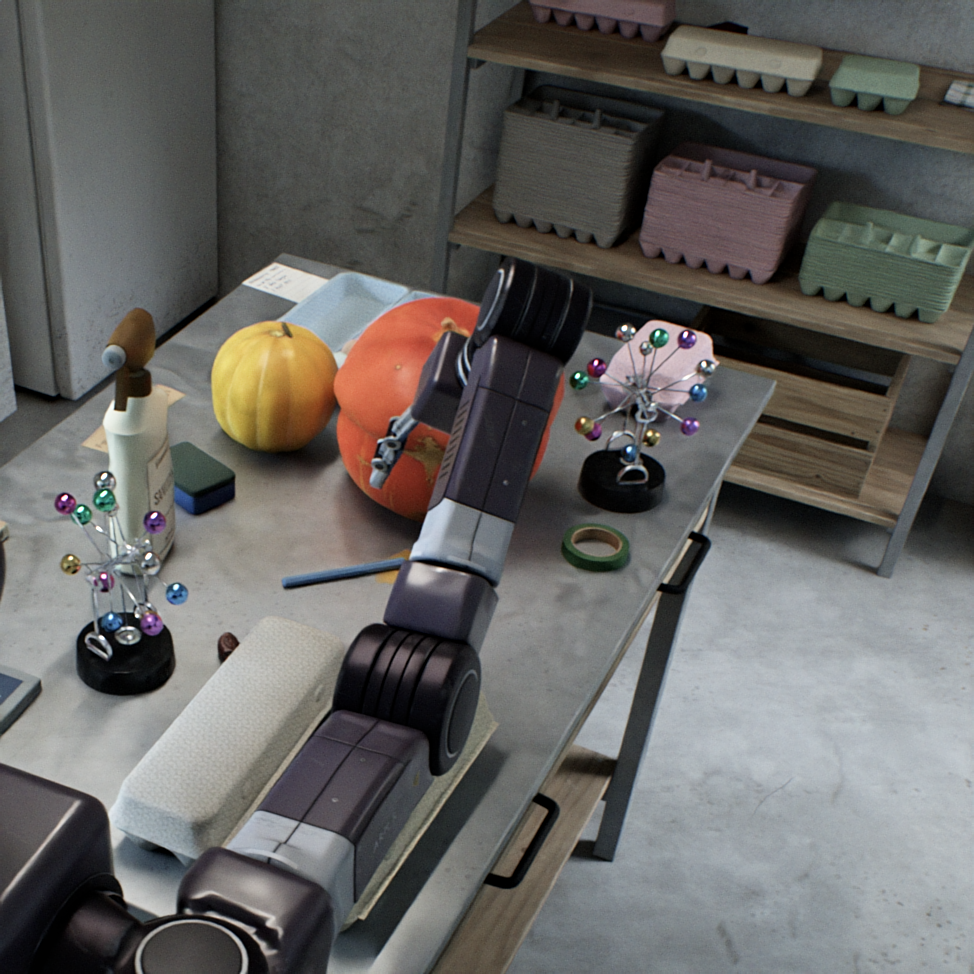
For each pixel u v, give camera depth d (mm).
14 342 3422
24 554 1518
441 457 1459
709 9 2905
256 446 1635
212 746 1201
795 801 2538
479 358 1046
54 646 1405
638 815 2505
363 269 3676
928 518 3215
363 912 1110
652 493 1589
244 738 1209
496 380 1021
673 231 2913
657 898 2364
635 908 2347
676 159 2918
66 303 3270
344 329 1901
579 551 1517
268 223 3734
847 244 2757
